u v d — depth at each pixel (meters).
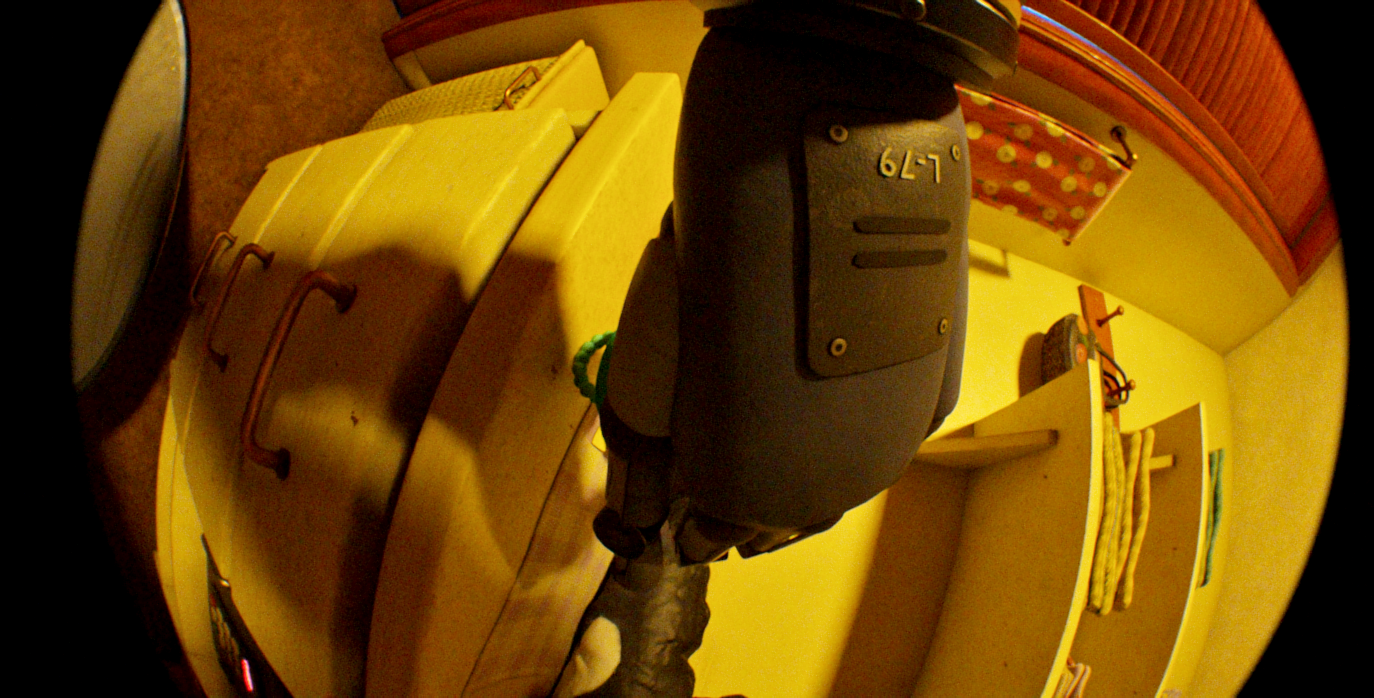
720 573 0.481
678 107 0.210
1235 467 0.314
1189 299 0.447
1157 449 0.309
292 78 0.342
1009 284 0.631
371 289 0.156
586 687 0.184
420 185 0.186
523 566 0.150
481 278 0.178
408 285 0.153
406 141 0.215
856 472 0.070
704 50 0.054
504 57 0.576
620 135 0.172
